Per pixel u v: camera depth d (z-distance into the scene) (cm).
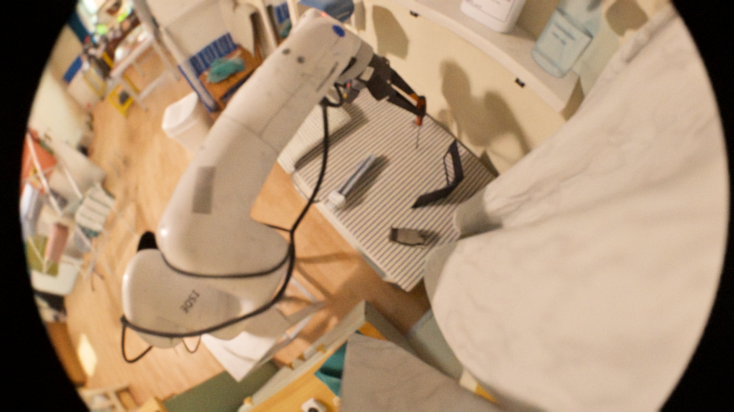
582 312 6.9
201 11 93.5
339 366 46.1
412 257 50.6
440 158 59.1
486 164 61.3
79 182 105.2
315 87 21.8
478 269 19.5
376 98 40.7
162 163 148.9
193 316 19.1
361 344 31.3
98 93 168.4
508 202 32.2
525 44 25.8
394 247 51.2
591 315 6.3
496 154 55.6
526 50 25.2
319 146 58.9
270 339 56.3
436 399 14.9
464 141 62.4
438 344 81.0
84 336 74.4
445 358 67.2
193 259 15.4
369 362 24.8
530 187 27.2
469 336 18.1
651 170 9.5
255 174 20.6
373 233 52.1
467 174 57.9
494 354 13.6
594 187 18.1
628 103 11.0
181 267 15.4
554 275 9.6
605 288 5.9
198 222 15.8
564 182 22.6
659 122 8.4
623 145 13.3
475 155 62.6
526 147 46.0
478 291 18.2
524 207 31.2
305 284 126.9
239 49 132.9
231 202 18.3
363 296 126.3
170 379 91.0
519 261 13.6
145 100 176.6
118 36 148.0
